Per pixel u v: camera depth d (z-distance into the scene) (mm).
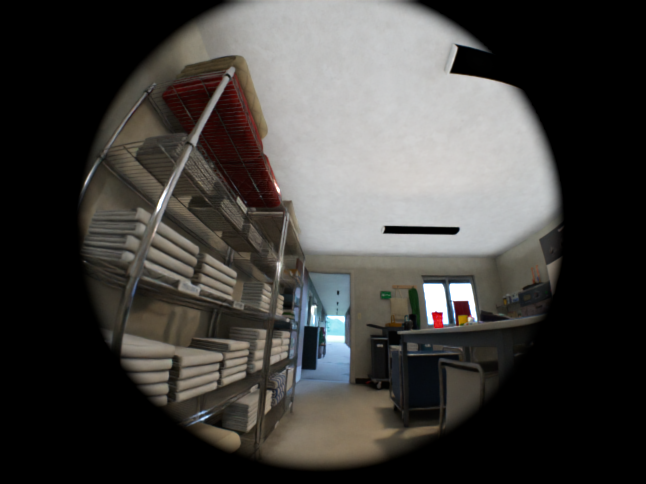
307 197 2763
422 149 1945
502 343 720
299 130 1847
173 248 656
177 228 1134
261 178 1410
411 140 1864
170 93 875
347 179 2403
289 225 2060
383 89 1470
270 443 1336
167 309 1042
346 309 15130
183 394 652
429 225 3257
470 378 922
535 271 3225
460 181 2297
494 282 4183
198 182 820
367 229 3495
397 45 1193
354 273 4519
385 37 1159
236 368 1094
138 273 421
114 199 745
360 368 3699
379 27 1110
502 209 2718
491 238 3548
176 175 545
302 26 1134
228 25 1112
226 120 1007
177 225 1122
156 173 774
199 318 1319
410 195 2602
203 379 784
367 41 1192
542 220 2876
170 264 644
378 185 2467
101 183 678
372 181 2410
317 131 1848
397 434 1543
